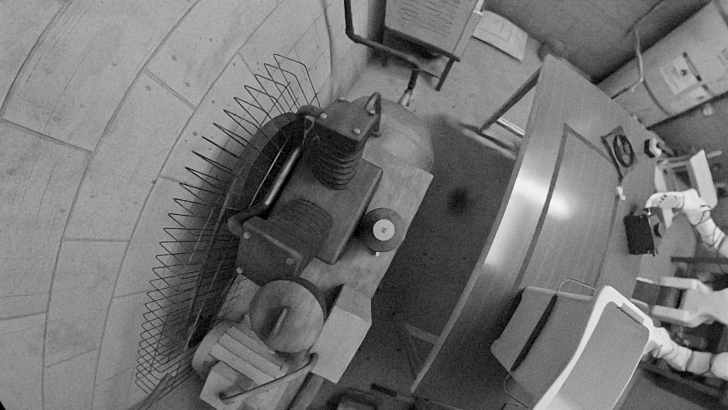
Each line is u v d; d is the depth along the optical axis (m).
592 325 0.359
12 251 0.201
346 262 0.797
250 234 0.450
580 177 0.754
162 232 0.632
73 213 0.328
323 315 0.386
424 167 0.981
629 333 0.404
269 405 0.510
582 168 0.760
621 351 0.396
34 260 0.250
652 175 0.758
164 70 0.420
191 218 0.750
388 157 0.852
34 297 0.250
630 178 0.755
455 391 0.641
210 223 0.876
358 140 0.493
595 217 0.730
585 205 0.737
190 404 0.865
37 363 0.241
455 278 1.474
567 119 0.791
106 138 0.357
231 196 0.554
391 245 0.682
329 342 0.524
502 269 0.706
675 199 0.588
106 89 0.313
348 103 0.550
